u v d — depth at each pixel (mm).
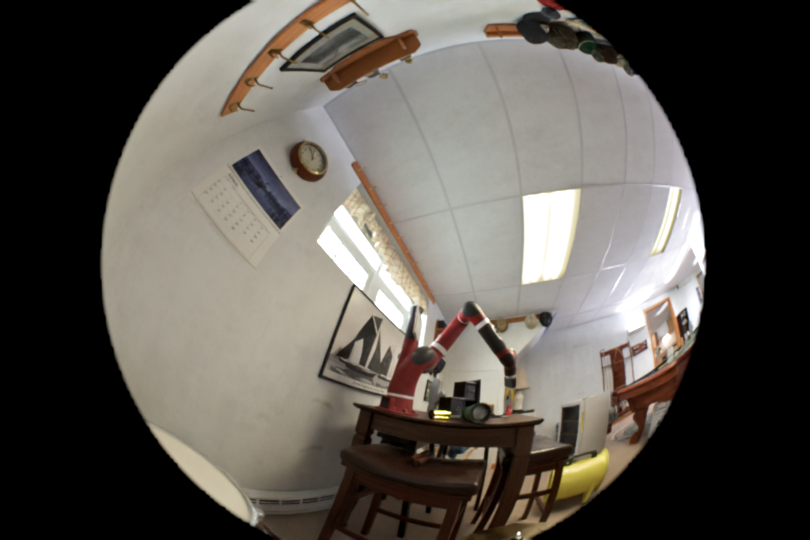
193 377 242
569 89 472
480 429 475
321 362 793
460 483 221
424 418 596
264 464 285
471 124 951
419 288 2166
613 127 451
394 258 1783
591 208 1049
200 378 267
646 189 540
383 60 465
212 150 369
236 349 444
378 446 492
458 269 2013
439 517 326
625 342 1520
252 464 238
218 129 313
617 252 1201
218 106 206
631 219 861
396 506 476
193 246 349
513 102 744
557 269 1673
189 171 294
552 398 1923
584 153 768
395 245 1789
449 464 362
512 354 860
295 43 180
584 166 840
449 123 983
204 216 387
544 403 1946
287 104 583
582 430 626
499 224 1483
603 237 1177
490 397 1901
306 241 849
